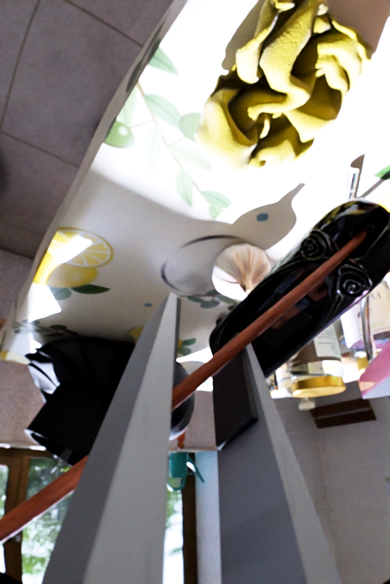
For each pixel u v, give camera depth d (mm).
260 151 180
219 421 79
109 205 239
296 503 52
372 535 1549
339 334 513
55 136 987
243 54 126
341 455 1891
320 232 133
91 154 225
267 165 210
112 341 508
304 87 140
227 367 90
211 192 230
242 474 65
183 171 213
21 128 949
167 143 193
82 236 270
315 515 52
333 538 1722
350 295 130
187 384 75
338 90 150
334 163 209
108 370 412
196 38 140
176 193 230
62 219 257
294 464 61
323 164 210
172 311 81
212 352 157
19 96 854
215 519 1632
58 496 55
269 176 219
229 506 62
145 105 170
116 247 286
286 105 148
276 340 169
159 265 314
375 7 123
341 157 204
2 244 1475
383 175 218
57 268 313
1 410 1221
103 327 454
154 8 685
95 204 237
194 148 197
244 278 266
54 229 290
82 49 759
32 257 1582
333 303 133
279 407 1949
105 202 236
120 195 230
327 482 1900
